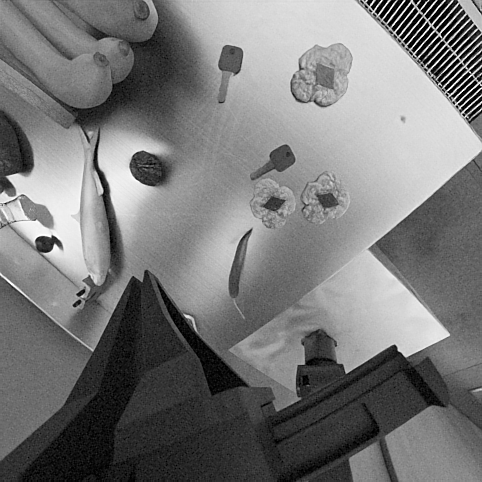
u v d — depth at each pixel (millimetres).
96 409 52
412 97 138
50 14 140
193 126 192
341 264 220
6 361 263
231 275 245
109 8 112
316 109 161
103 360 64
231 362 536
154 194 237
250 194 210
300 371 286
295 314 359
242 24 143
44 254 363
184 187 224
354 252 210
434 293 1055
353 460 519
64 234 316
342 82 143
